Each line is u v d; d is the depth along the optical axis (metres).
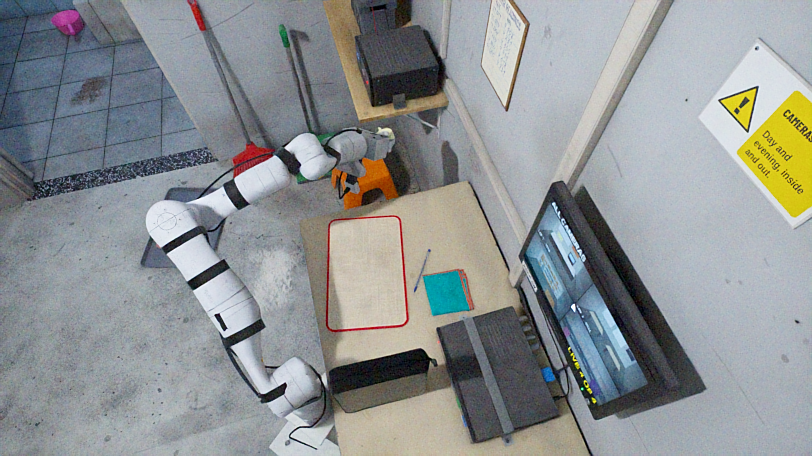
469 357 1.072
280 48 1.951
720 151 0.492
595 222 0.771
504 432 0.984
